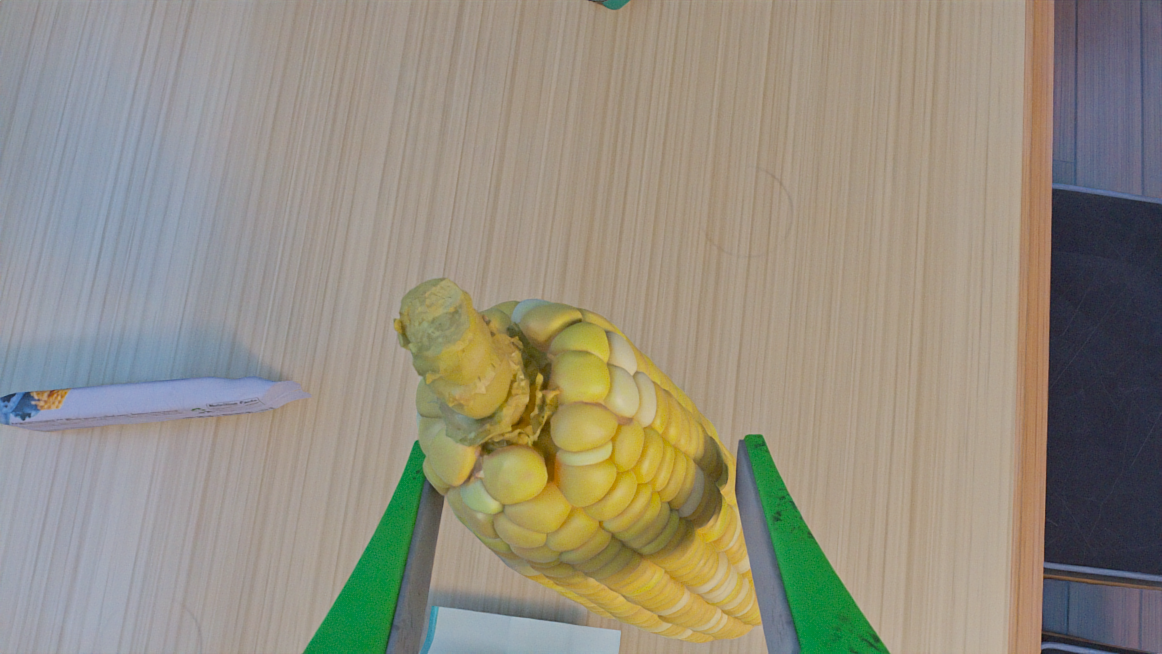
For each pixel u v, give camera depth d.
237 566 0.506
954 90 0.585
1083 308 0.884
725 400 0.539
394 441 0.524
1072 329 0.880
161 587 0.502
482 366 0.139
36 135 0.544
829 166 0.570
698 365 0.542
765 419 0.539
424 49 0.568
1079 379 0.871
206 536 0.508
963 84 0.586
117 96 0.551
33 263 0.530
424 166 0.555
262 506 0.513
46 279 0.529
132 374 0.522
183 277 0.534
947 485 0.538
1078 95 1.411
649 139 0.566
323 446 0.521
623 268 0.550
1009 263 0.565
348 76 0.562
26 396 0.464
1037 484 0.571
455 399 0.140
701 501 0.178
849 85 0.581
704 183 0.563
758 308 0.551
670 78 0.574
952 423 0.545
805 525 0.160
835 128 0.575
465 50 0.570
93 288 0.529
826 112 0.576
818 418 0.540
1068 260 0.895
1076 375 0.871
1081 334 0.879
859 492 0.534
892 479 0.536
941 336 0.554
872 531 0.530
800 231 0.561
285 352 0.529
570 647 0.488
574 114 0.566
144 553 0.505
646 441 0.159
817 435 0.539
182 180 0.544
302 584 0.507
